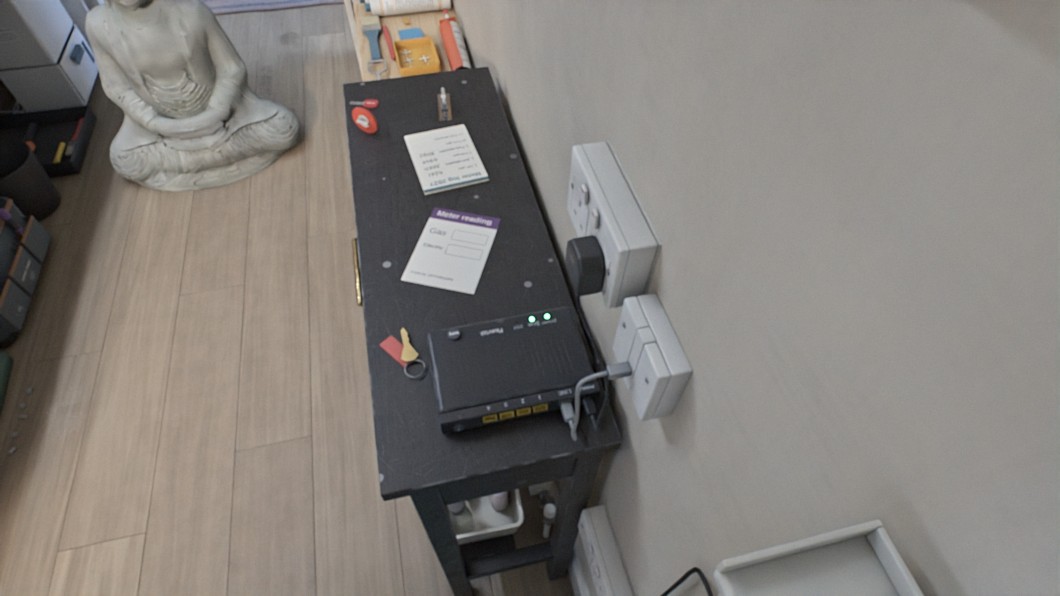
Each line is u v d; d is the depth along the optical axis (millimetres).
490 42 1165
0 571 1322
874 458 293
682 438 541
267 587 1309
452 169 949
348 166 2154
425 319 778
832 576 264
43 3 2149
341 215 2004
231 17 2775
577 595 1267
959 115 215
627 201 537
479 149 988
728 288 406
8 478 1448
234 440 1515
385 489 642
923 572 274
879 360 277
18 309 1672
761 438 399
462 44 1448
